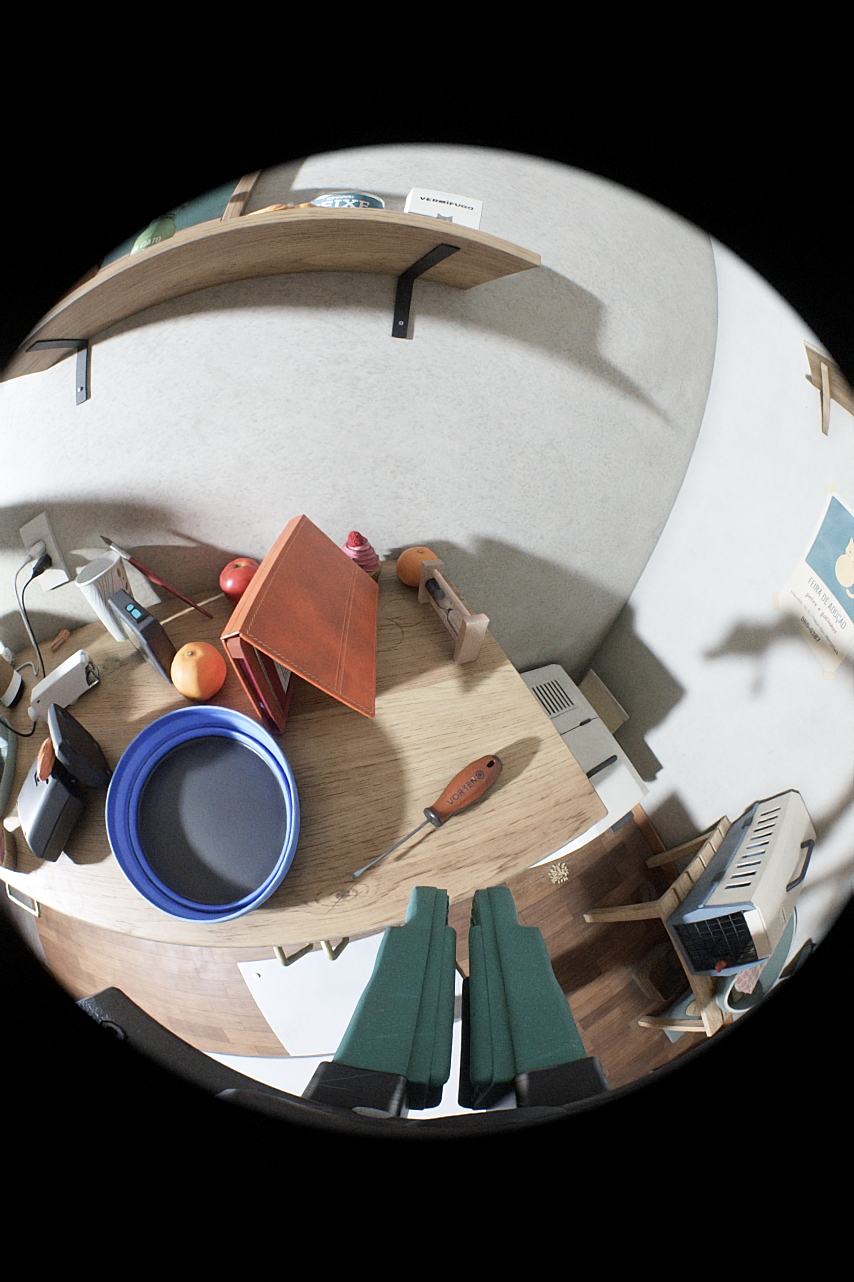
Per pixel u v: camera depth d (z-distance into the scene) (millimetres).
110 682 246
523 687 319
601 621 905
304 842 188
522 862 191
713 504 513
